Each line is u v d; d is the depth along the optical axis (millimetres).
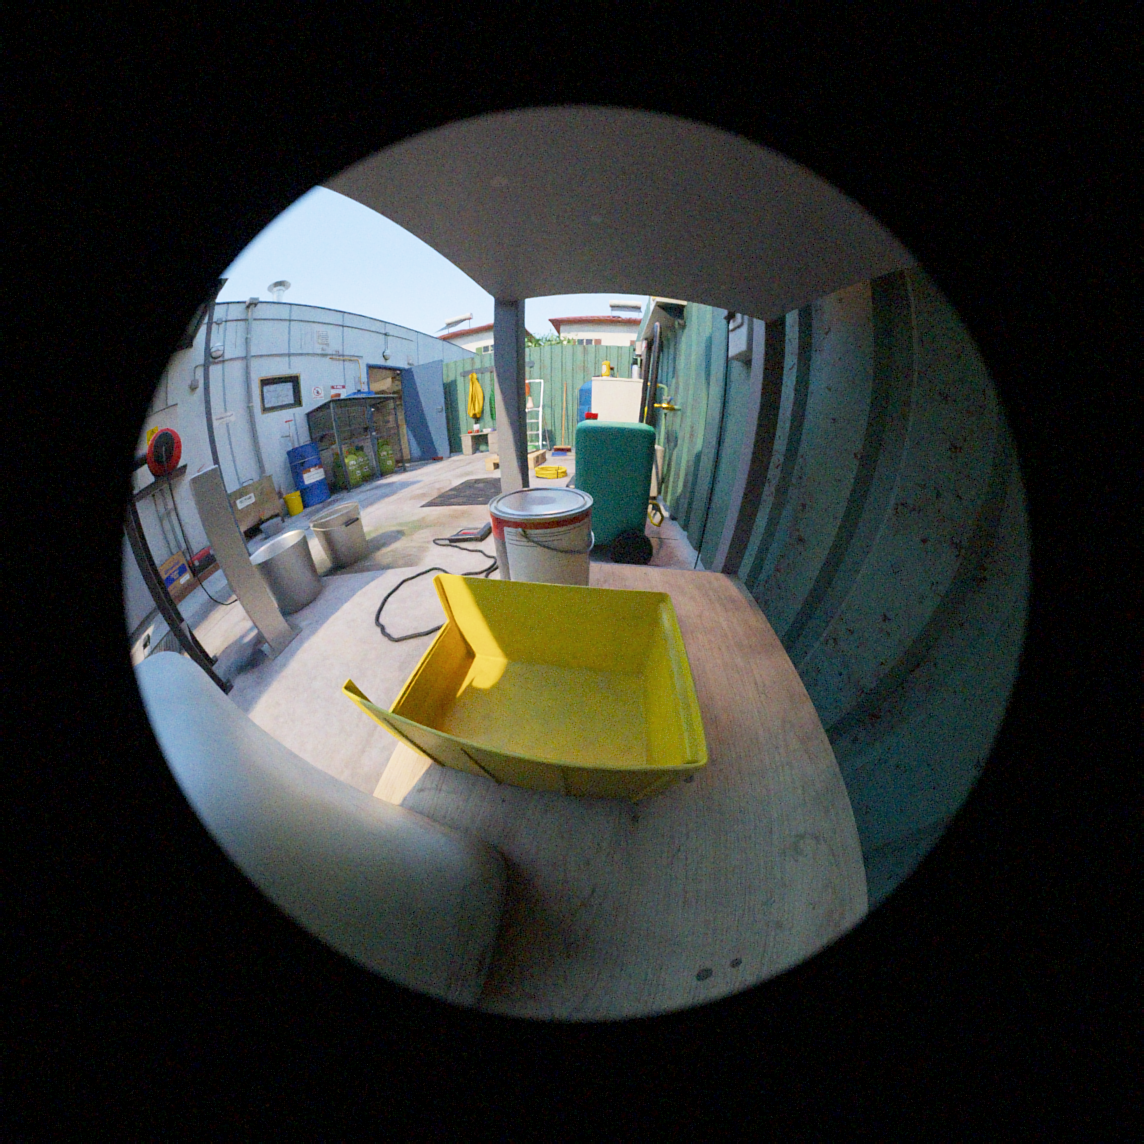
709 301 224
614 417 1750
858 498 226
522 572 327
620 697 252
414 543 1128
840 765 177
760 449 343
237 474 1151
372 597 752
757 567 522
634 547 871
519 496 367
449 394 4101
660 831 133
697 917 60
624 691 258
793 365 302
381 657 540
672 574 470
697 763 96
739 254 108
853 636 219
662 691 190
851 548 251
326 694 405
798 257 73
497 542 329
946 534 84
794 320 250
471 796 157
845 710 199
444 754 138
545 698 250
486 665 284
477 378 3902
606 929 63
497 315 282
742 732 203
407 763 170
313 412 1899
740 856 98
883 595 176
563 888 95
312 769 52
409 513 1540
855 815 100
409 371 3477
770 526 469
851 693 198
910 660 122
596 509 858
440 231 89
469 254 137
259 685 338
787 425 367
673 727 149
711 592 419
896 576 157
